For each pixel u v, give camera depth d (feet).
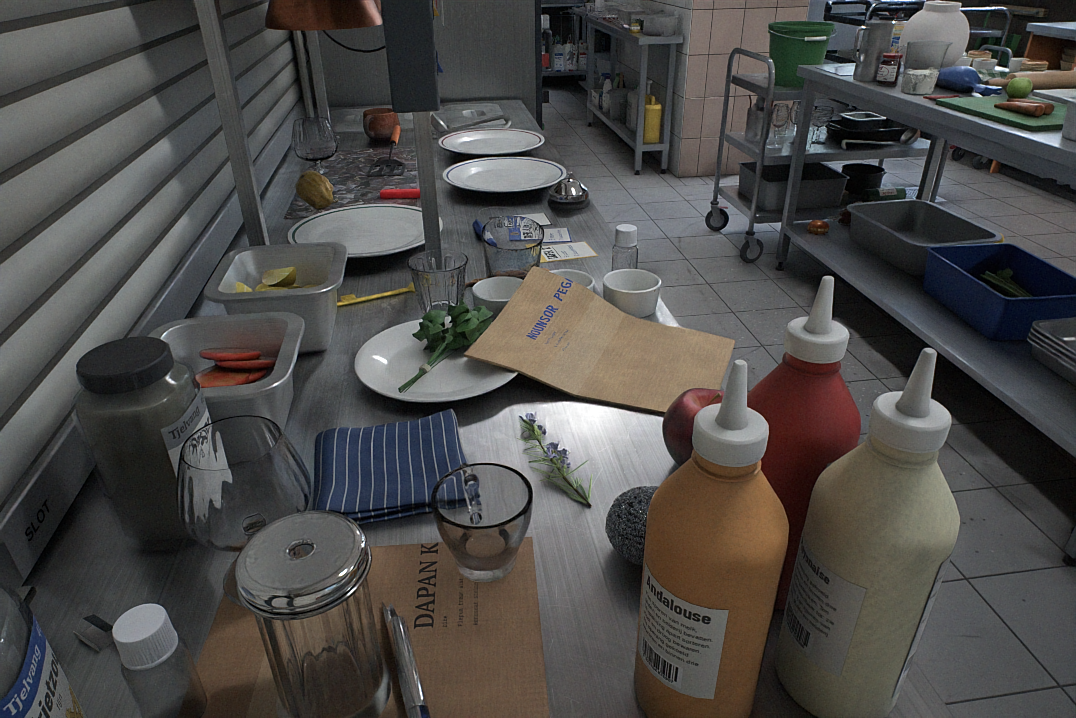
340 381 2.885
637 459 2.425
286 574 1.379
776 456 1.649
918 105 7.586
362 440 2.483
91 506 2.257
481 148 6.019
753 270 11.330
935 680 5.040
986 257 8.811
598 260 3.946
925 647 5.275
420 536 2.123
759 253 11.515
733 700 1.499
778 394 1.640
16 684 1.243
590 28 19.046
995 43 17.351
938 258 8.479
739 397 1.252
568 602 1.904
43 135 2.266
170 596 1.939
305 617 1.353
